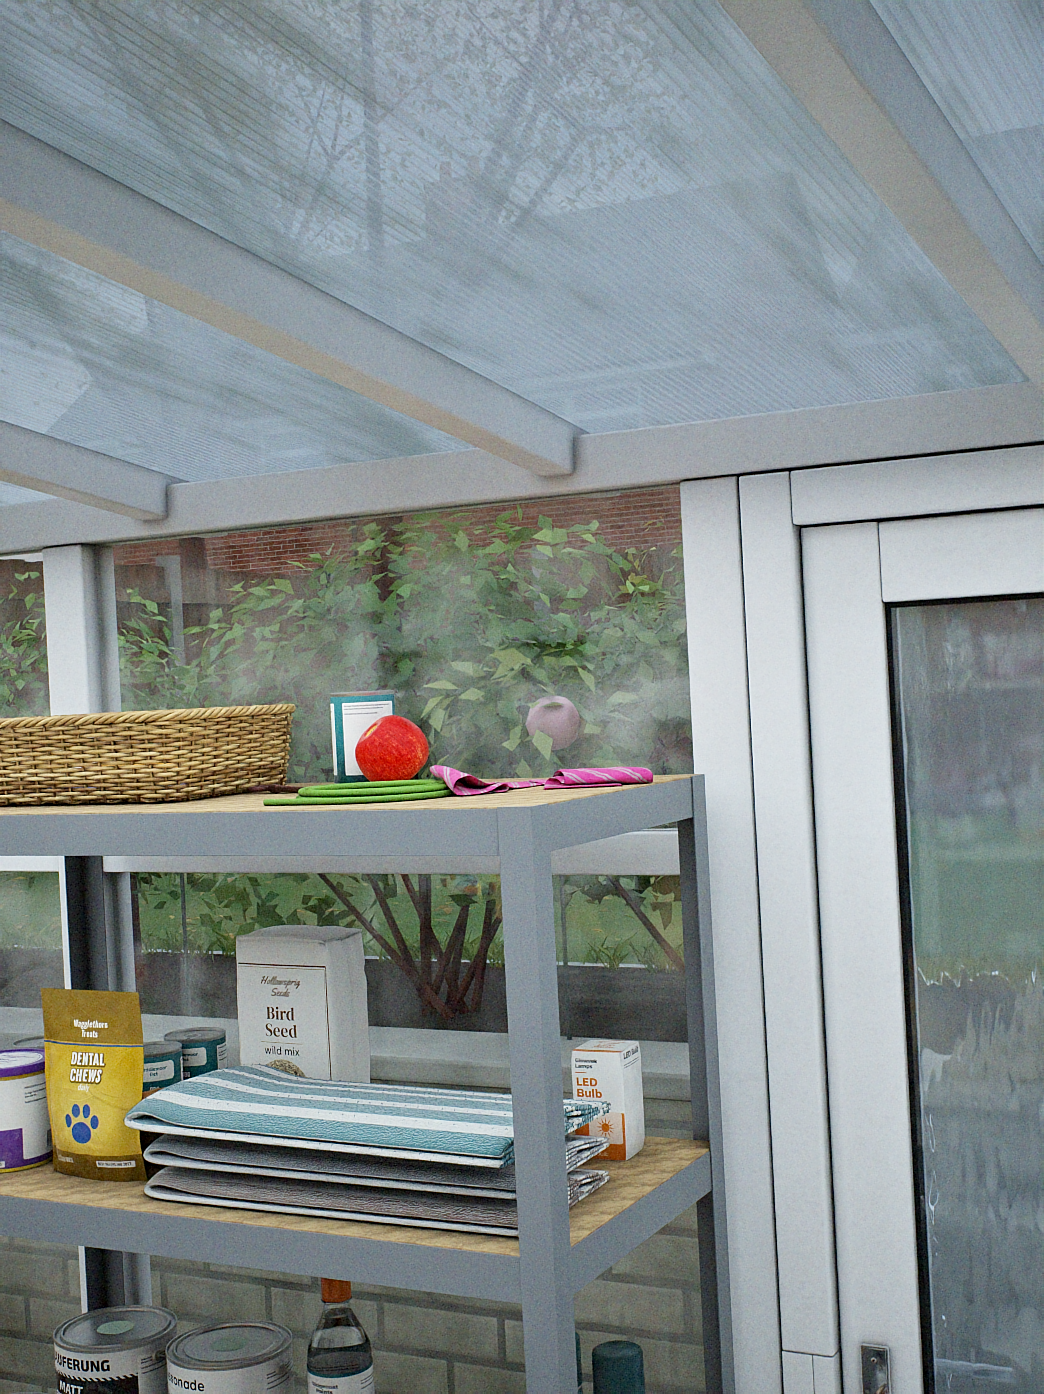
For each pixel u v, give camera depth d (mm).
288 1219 1750
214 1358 2069
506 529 4607
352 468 2206
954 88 1208
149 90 1223
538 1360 1597
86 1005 1948
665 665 4238
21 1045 2163
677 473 2006
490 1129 1676
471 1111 1747
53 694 2447
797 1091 1961
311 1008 2054
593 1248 1664
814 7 975
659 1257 3704
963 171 1275
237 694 4794
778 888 1964
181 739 1903
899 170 1186
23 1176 1960
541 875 1598
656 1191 1799
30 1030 4501
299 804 1759
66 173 1312
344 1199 1749
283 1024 2072
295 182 1421
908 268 1559
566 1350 1602
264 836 1723
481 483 2122
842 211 1429
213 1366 2039
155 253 1400
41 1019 4652
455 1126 1694
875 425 1899
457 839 1623
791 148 1308
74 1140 1928
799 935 1955
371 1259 1679
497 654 4012
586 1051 1911
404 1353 4003
